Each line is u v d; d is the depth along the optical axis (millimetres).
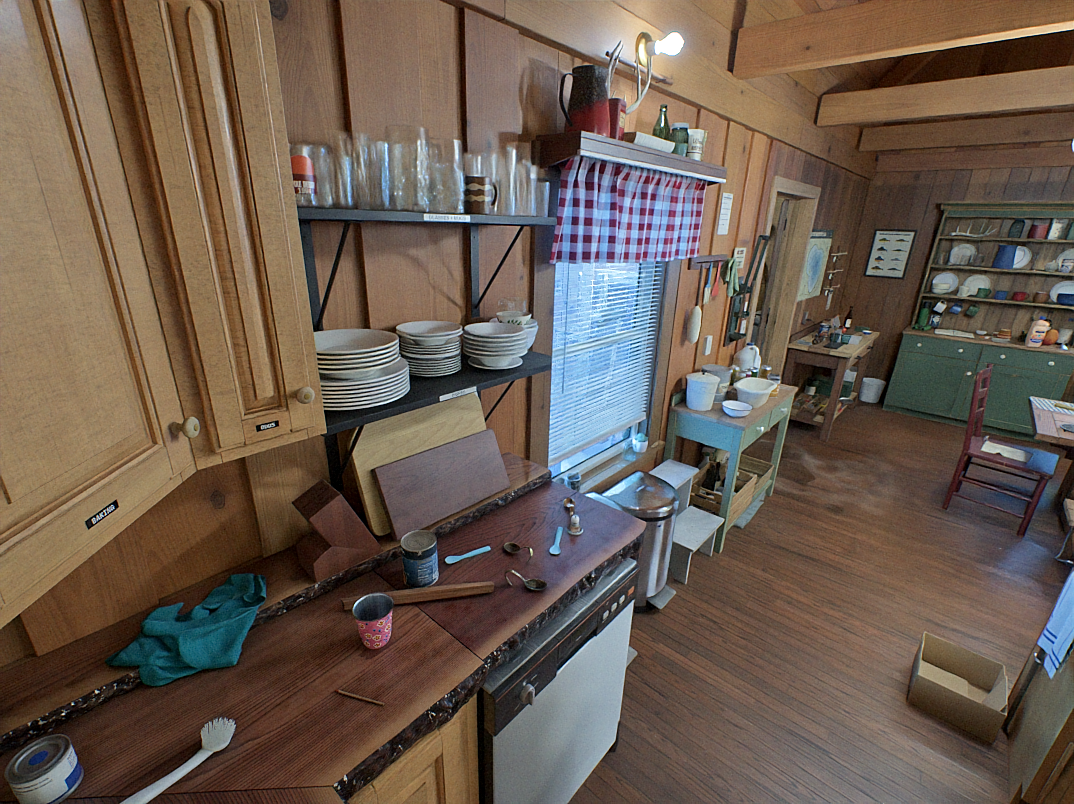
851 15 2066
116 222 627
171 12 653
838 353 4262
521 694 1119
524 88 1540
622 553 1420
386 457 1382
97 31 615
